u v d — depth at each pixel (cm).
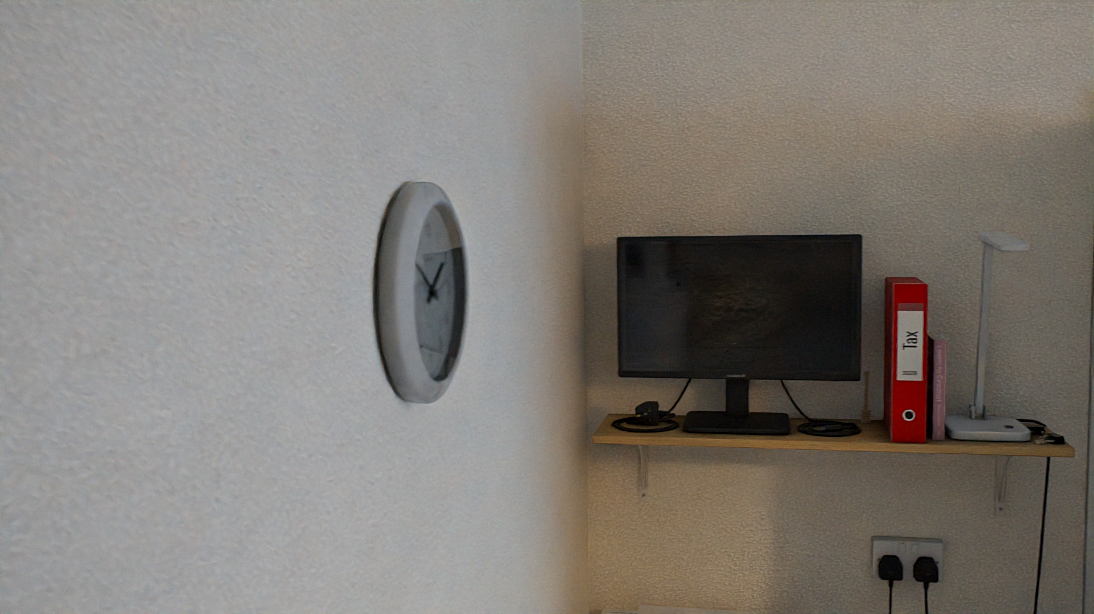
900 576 220.6
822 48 219.5
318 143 92.6
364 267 103.4
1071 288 214.1
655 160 228.7
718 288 215.4
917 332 199.2
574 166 220.8
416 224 108.4
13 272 54.7
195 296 72.4
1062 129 211.7
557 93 202.1
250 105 80.2
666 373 219.2
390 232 106.6
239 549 78.6
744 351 215.5
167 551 69.1
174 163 69.8
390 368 108.0
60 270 58.4
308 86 90.5
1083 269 213.3
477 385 145.0
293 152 87.6
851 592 228.8
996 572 222.3
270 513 83.6
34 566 56.4
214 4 74.9
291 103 87.2
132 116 65.1
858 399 224.7
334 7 96.0
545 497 191.4
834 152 221.0
